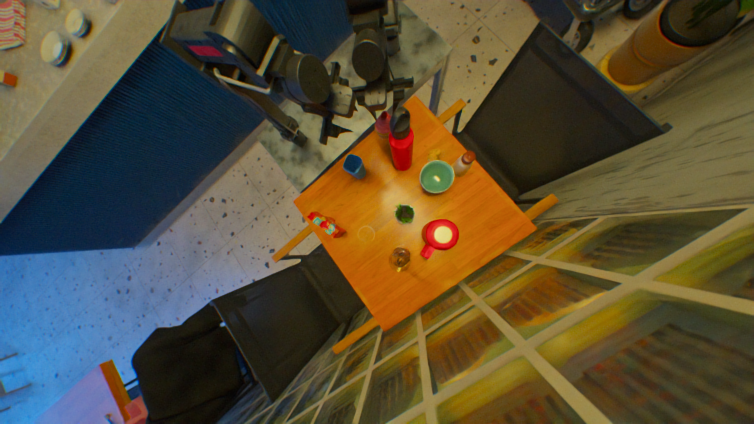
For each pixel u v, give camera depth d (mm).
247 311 745
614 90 470
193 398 791
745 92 495
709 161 365
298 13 1117
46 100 810
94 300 2001
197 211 1767
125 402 922
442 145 639
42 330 2150
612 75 887
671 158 456
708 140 423
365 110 724
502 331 340
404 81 412
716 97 579
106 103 943
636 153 606
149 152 1224
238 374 964
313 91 281
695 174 359
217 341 958
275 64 267
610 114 508
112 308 1947
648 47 741
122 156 1160
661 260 265
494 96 710
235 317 703
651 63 765
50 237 1273
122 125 1045
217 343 957
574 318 275
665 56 728
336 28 1311
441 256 630
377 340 675
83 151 1032
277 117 574
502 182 893
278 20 1093
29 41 844
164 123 1152
